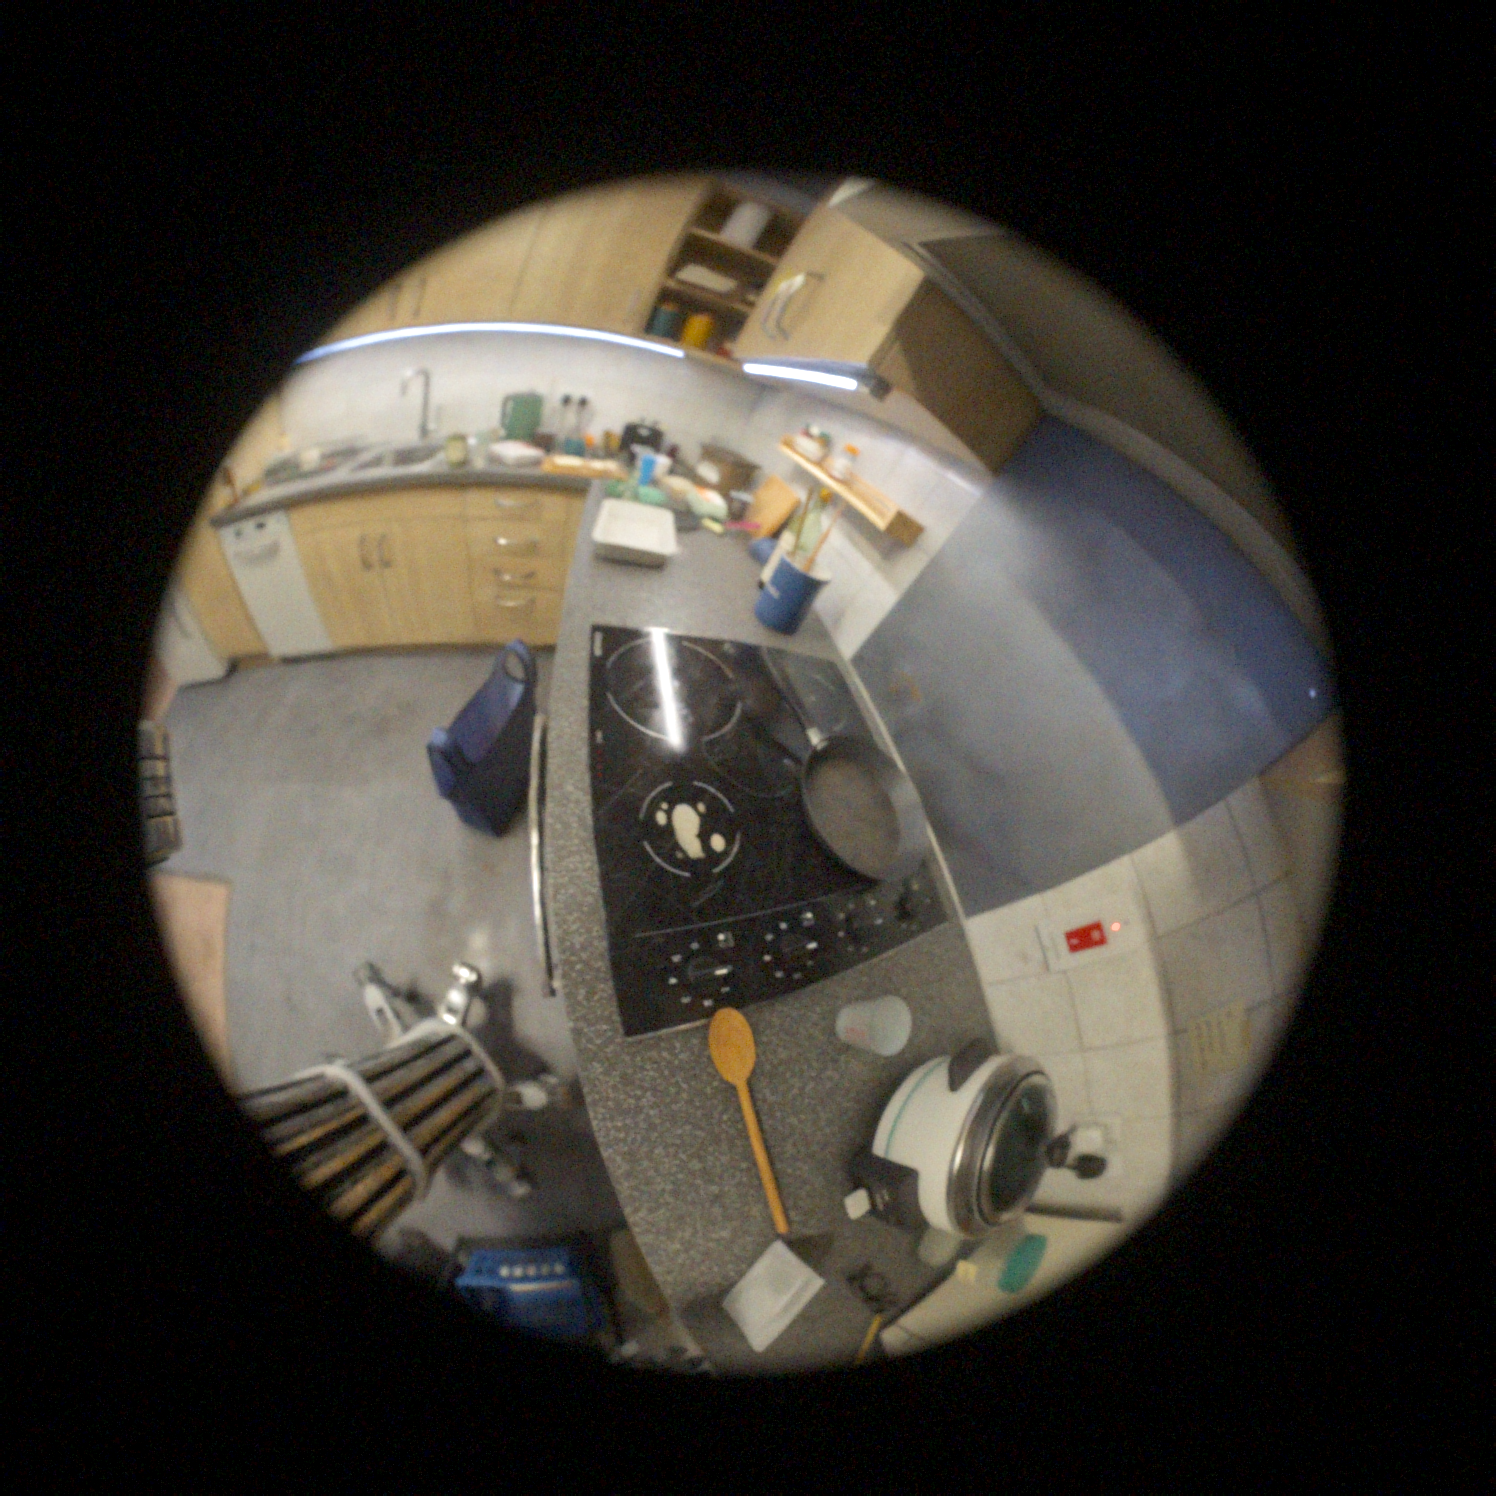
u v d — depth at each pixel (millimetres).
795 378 583
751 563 889
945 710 570
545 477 816
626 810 397
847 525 749
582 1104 751
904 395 298
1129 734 296
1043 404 253
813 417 802
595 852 358
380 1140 155
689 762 466
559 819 364
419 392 570
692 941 350
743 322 743
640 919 341
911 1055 364
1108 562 281
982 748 508
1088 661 339
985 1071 245
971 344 203
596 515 747
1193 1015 154
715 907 380
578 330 550
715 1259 152
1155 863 257
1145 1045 201
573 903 326
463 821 1014
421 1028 513
